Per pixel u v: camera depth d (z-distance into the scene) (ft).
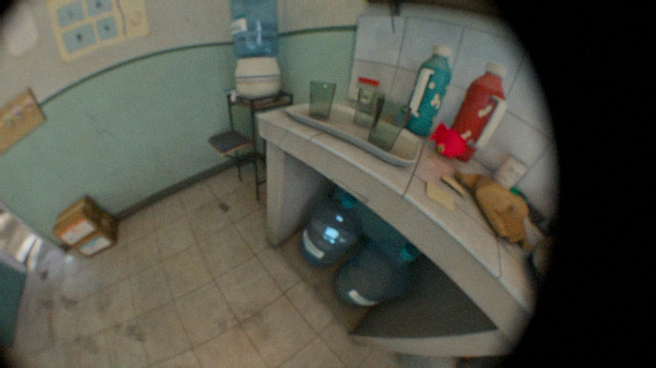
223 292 2.512
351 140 0.844
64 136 1.866
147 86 2.536
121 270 2.704
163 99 2.921
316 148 0.961
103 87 1.966
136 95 2.505
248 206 4.028
